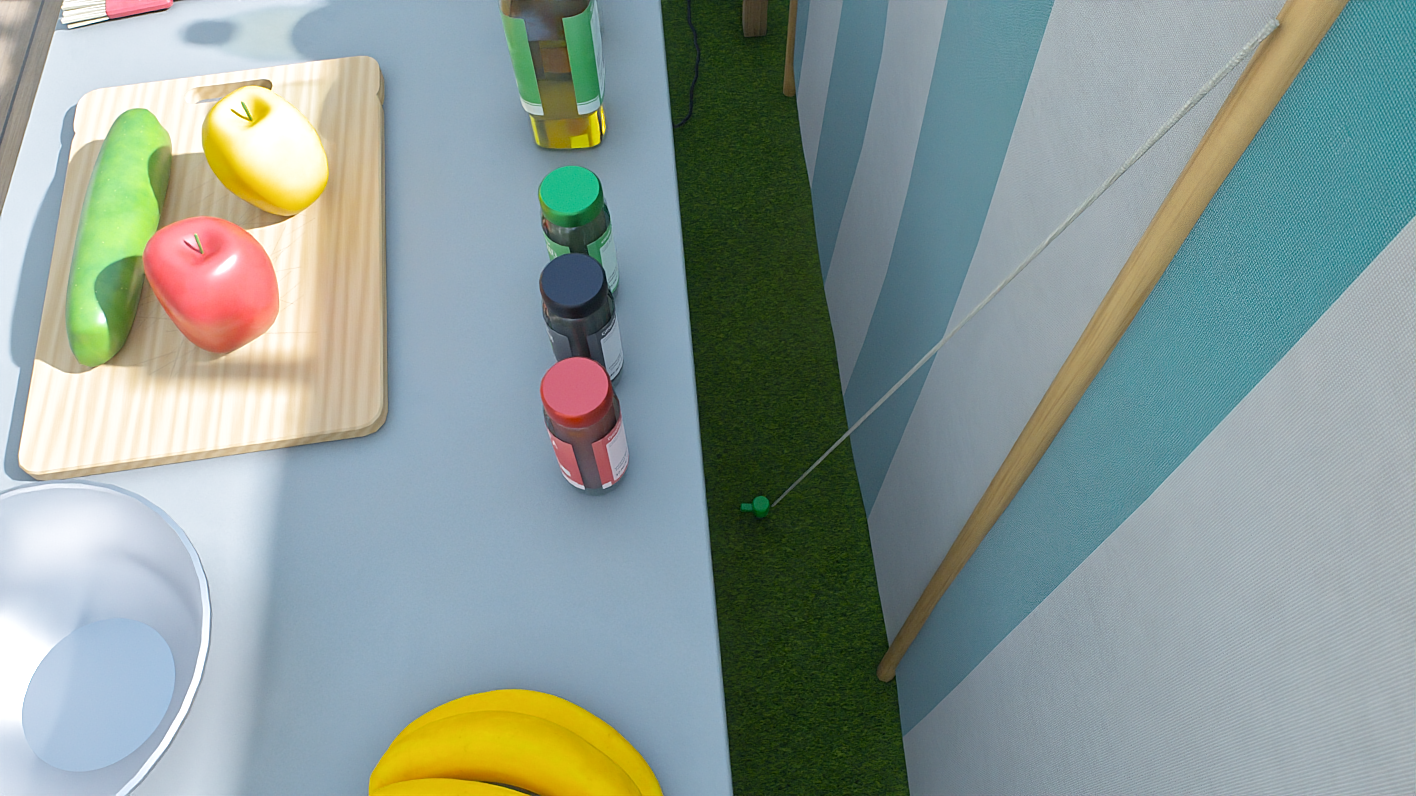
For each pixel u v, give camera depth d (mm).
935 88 971
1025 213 745
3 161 1940
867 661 1463
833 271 1585
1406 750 386
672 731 598
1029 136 723
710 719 600
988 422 878
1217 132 464
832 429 1632
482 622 631
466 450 685
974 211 880
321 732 603
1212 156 472
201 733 605
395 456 684
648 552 649
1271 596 471
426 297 742
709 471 1605
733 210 1838
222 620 636
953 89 907
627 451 653
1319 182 412
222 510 670
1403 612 382
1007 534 851
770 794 1385
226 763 597
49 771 590
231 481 679
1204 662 541
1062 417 701
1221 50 473
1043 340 730
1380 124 374
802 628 1487
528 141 807
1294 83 421
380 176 779
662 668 615
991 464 879
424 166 799
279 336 714
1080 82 626
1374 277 383
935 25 948
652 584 639
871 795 1380
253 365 704
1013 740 888
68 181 784
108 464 674
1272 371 457
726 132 1922
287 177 712
